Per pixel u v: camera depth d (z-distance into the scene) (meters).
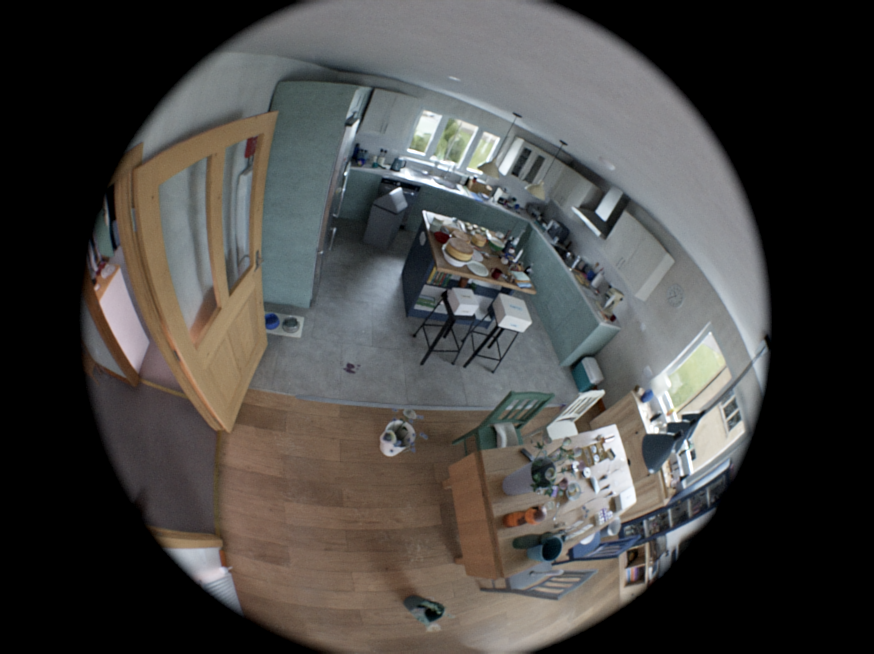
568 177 3.874
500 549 1.118
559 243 4.300
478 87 1.160
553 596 0.782
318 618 0.837
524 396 1.783
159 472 1.035
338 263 3.384
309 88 1.207
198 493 1.164
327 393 2.247
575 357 3.483
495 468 1.496
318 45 0.617
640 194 1.483
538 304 4.240
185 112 0.423
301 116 1.368
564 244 4.403
